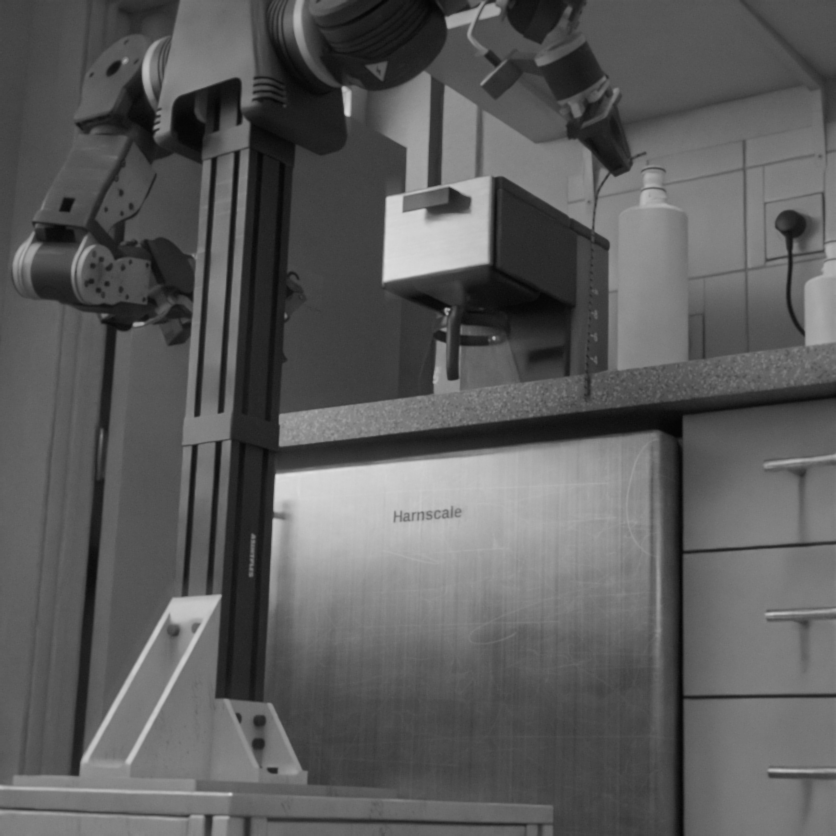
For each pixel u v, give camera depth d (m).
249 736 1.449
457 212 2.096
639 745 1.599
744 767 1.578
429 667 1.753
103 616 3.060
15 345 3.185
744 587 1.617
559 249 2.184
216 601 1.451
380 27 1.480
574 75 1.704
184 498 1.508
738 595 1.618
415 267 2.115
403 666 1.772
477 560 1.748
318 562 1.866
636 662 1.620
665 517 1.650
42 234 1.612
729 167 2.388
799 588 1.585
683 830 1.624
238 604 1.469
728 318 2.337
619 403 1.693
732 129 2.405
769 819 1.553
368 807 1.279
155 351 3.223
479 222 2.074
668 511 1.657
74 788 1.267
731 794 1.579
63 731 3.007
